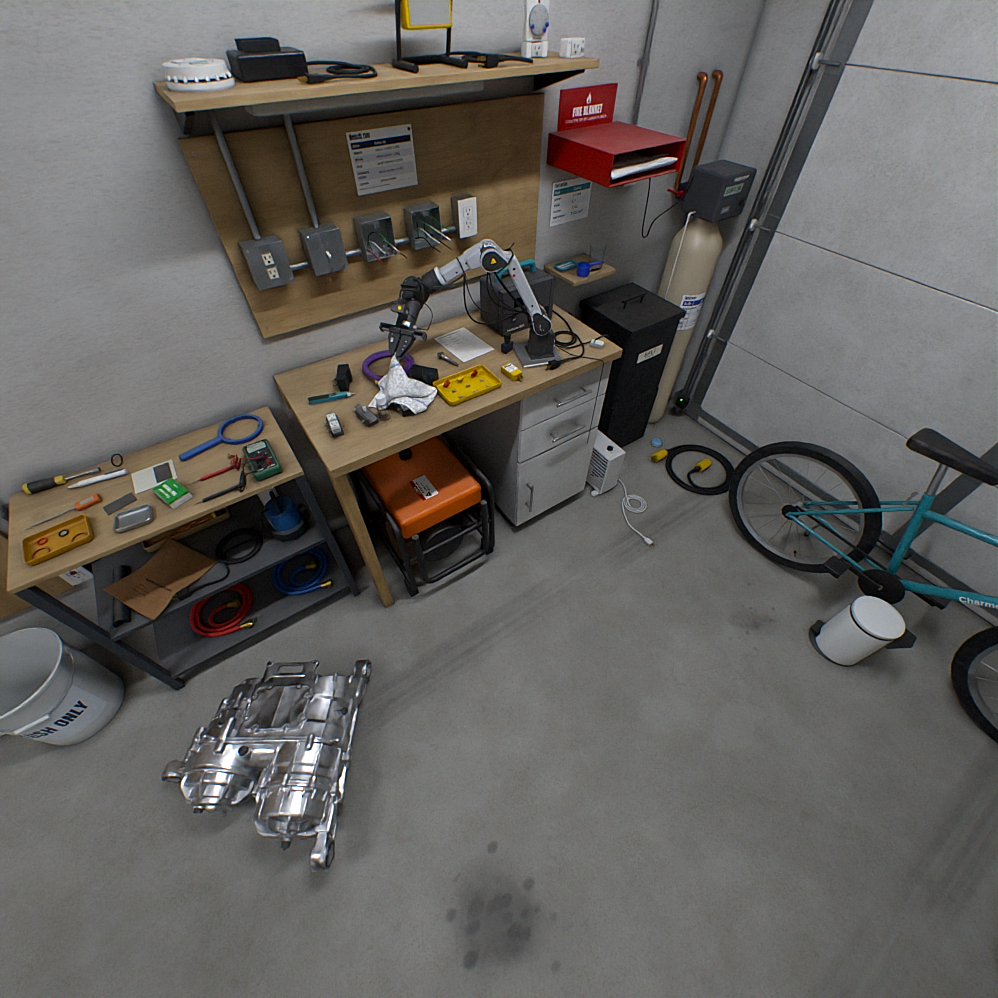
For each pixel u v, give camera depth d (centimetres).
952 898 137.8
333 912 135.4
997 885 139.8
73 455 139.8
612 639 190.3
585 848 145.3
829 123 169.0
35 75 92.0
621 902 137.0
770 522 230.3
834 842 146.5
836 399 208.0
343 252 138.7
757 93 187.4
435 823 149.4
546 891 138.6
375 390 153.0
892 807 152.6
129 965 128.1
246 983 125.9
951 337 166.3
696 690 177.0
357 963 128.5
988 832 148.3
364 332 167.6
